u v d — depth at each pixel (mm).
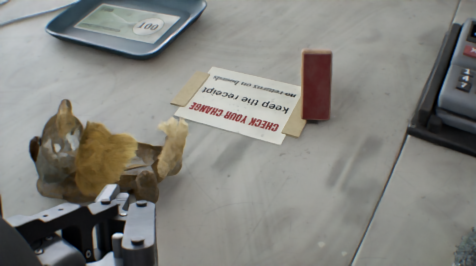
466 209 393
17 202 433
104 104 534
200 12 642
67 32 657
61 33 653
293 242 384
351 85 530
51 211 196
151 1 701
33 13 723
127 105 530
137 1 708
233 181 437
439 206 398
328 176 433
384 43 589
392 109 495
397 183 421
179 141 410
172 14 669
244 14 663
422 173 427
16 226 170
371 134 470
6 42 662
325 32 615
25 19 710
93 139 403
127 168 448
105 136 422
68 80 575
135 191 412
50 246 175
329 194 418
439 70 495
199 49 604
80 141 410
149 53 574
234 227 399
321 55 457
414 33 603
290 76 549
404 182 421
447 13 639
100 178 404
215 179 440
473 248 306
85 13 695
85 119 517
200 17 665
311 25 630
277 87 533
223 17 660
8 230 141
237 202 419
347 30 616
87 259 206
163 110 519
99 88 558
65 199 424
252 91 531
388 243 376
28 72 597
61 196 436
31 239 176
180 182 440
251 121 493
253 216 406
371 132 472
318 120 490
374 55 570
